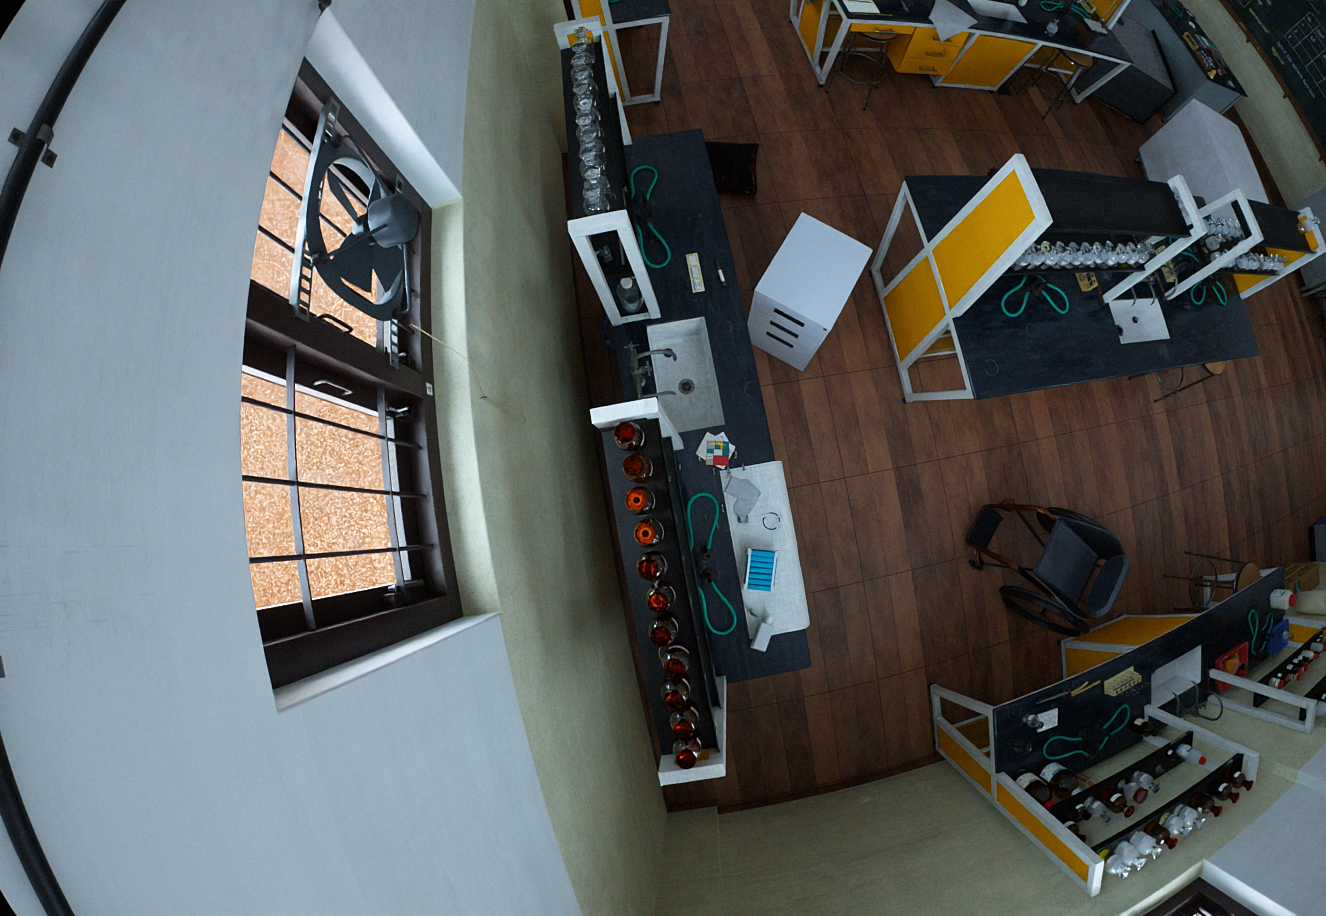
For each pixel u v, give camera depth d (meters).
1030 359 2.125
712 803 2.626
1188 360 2.141
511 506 1.364
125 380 0.290
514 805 0.926
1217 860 0.980
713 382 2.251
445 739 0.760
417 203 1.163
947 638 2.782
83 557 0.227
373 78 0.755
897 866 1.799
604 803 1.538
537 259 2.075
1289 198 3.051
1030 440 2.907
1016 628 2.785
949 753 2.486
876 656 2.773
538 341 1.931
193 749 0.291
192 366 0.382
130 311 0.292
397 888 0.491
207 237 0.393
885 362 2.950
